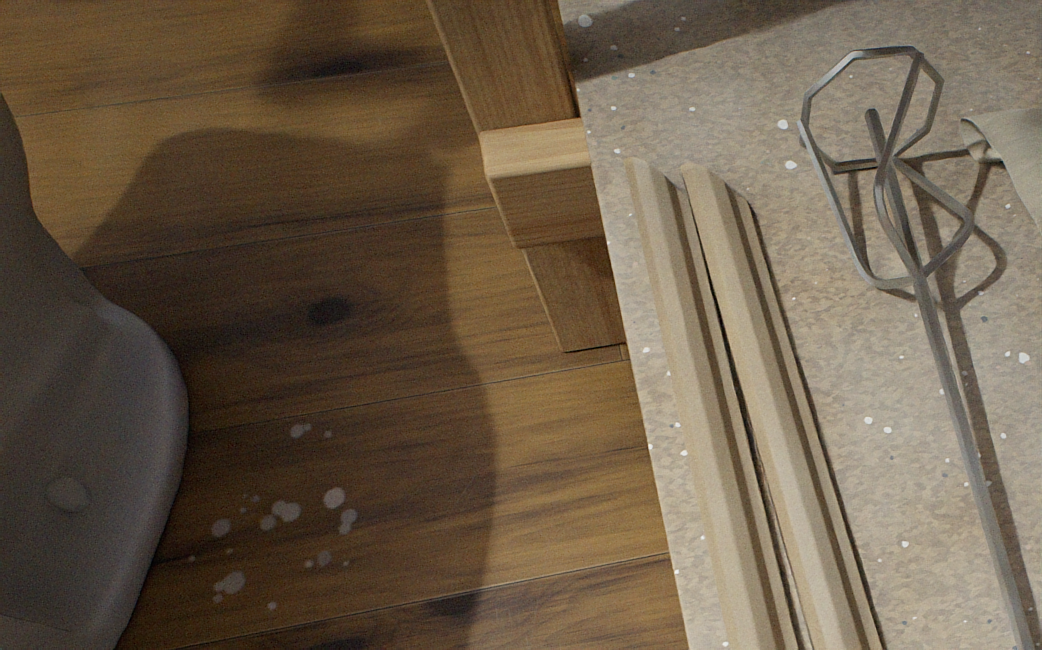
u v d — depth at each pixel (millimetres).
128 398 693
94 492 668
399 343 749
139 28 847
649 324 480
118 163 795
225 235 776
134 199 784
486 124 541
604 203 505
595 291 693
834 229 506
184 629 663
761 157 521
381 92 835
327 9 865
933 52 554
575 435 729
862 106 537
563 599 684
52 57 830
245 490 700
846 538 439
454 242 785
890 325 487
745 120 529
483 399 736
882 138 475
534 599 683
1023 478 461
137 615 664
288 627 667
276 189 794
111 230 772
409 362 744
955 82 547
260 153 806
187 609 668
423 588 681
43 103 813
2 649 572
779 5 561
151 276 759
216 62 838
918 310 491
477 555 692
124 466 675
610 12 552
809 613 421
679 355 458
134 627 661
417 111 830
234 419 720
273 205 789
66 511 659
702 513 436
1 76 821
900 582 439
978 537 449
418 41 858
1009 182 523
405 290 767
